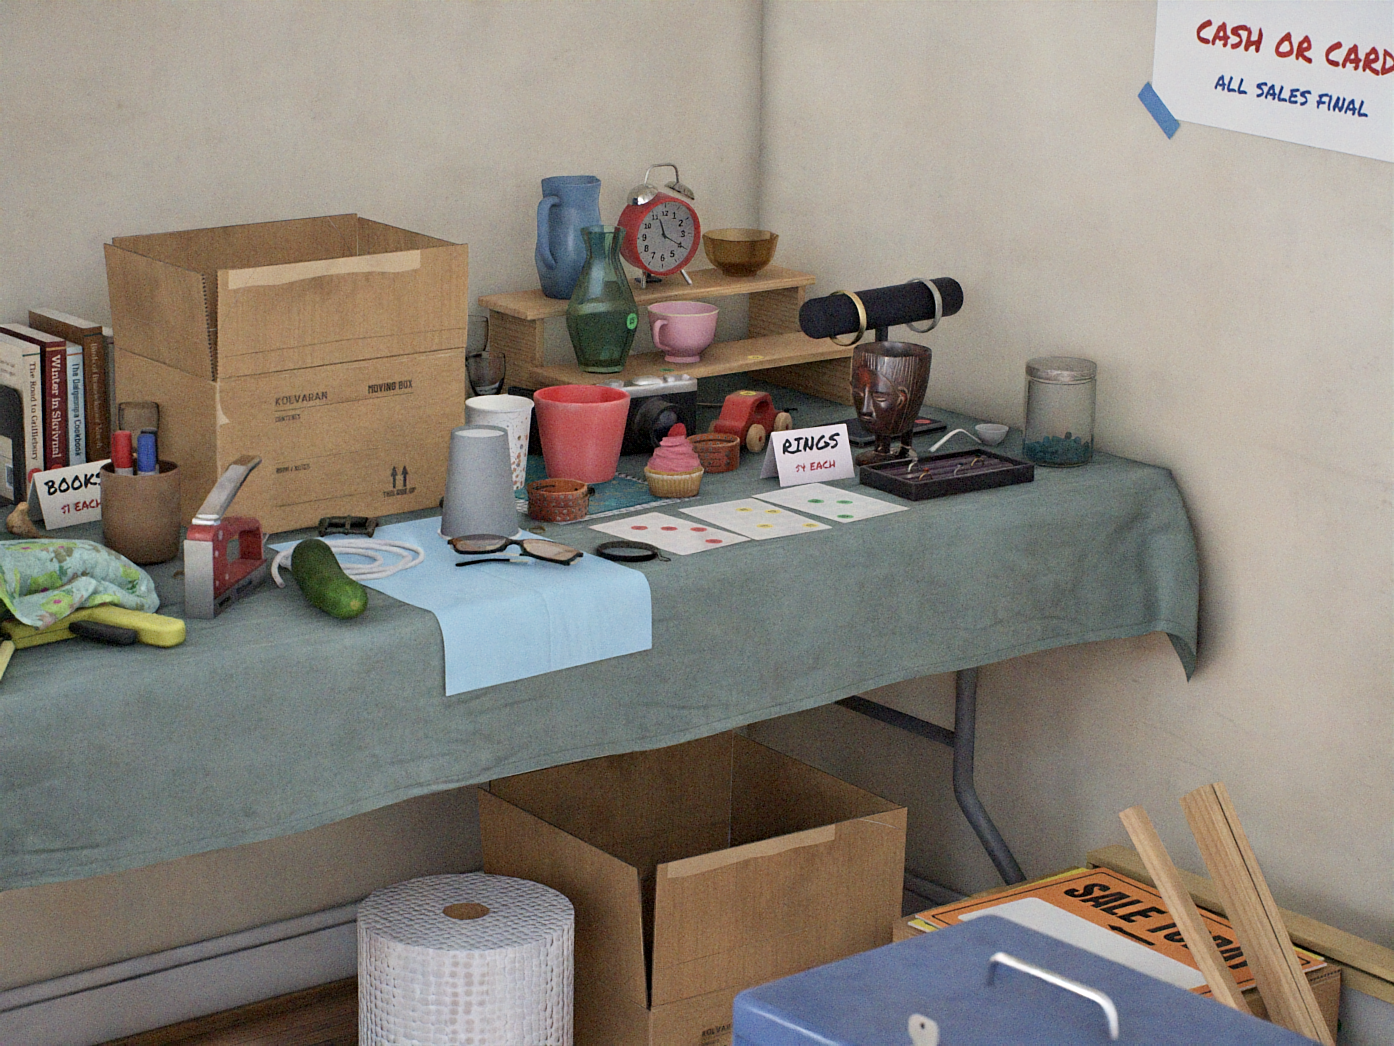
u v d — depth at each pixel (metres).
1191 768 4.125
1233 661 4.046
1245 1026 2.190
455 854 4.508
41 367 3.783
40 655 3.267
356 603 3.368
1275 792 4.024
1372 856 3.922
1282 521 3.953
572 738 3.555
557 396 3.981
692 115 4.498
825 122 4.469
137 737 3.222
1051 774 4.317
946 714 4.455
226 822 3.307
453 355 3.800
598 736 3.577
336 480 3.744
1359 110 3.775
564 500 3.768
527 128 4.338
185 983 4.264
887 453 4.050
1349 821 3.941
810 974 2.262
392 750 3.413
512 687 3.488
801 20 4.476
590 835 4.261
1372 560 3.857
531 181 4.359
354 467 3.754
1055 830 4.327
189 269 3.838
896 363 3.995
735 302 4.610
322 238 3.931
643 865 4.322
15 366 3.767
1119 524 4.017
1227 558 4.029
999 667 4.363
